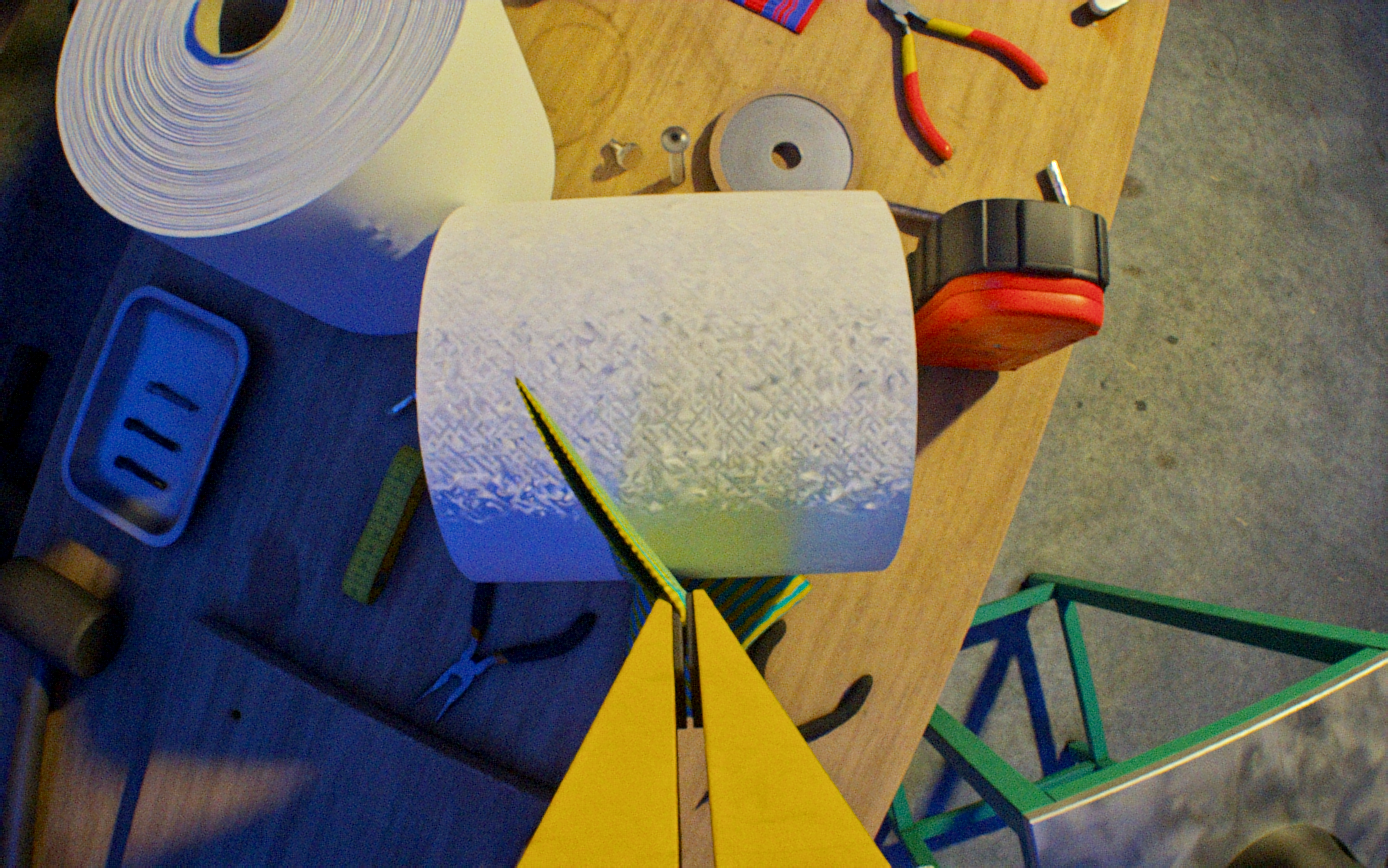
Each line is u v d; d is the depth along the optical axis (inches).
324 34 12.68
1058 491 53.34
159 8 12.82
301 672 19.87
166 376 20.87
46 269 55.41
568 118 21.38
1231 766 19.67
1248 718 20.55
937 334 16.92
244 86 12.65
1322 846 18.26
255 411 20.84
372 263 15.68
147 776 19.13
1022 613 52.73
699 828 19.89
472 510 13.81
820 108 20.97
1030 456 20.56
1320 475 53.20
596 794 4.53
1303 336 54.03
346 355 20.93
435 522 20.57
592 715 20.15
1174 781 19.67
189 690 19.32
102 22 12.83
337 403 20.83
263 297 21.09
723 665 5.95
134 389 20.85
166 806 19.06
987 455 20.57
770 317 13.20
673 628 6.64
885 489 13.64
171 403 20.81
